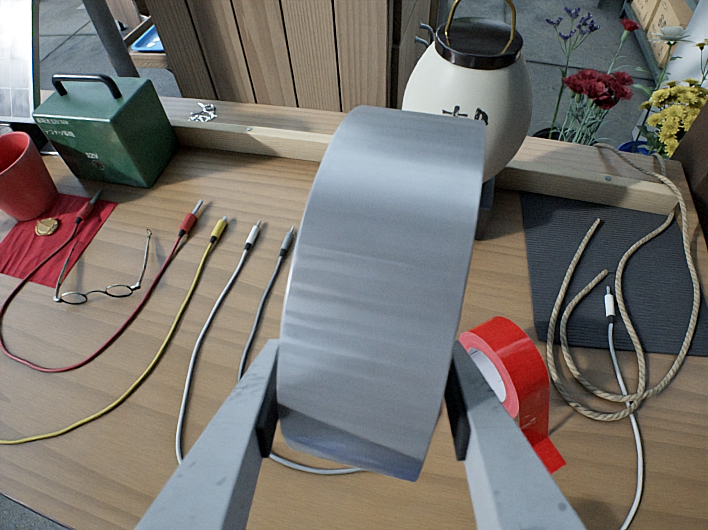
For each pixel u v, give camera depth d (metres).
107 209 0.576
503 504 0.069
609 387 0.400
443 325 0.082
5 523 0.942
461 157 0.094
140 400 0.415
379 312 0.084
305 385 0.091
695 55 1.203
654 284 0.463
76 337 0.459
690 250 0.491
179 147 0.642
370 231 0.087
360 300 0.085
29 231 0.560
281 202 0.567
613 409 0.387
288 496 0.359
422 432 0.089
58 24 2.722
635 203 0.522
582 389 0.401
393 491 0.358
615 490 0.345
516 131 0.382
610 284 0.466
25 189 0.530
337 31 0.847
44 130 0.538
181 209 0.568
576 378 0.408
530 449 0.080
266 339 0.450
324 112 0.680
